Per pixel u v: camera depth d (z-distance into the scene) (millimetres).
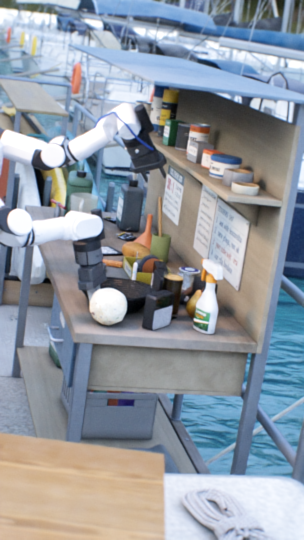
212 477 2647
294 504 2555
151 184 4617
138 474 1783
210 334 3060
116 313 2958
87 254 3002
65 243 3956
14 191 5718
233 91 2733
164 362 3046
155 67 3389
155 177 4549
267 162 3077
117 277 3562
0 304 5829
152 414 3869
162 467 1825
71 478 1731
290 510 2519
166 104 4003
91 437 3824
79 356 2937
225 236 3415
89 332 2916
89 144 3139
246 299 3173
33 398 4141
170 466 3604
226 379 3108
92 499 1666
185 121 4098
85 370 2954
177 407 4387
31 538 1514
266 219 3047
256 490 2606
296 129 2867
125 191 4266
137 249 3757
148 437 3894
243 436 3135
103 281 3087
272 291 3010
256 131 3203
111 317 2957
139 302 3117
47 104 5896
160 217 3876
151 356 3031
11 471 1724
